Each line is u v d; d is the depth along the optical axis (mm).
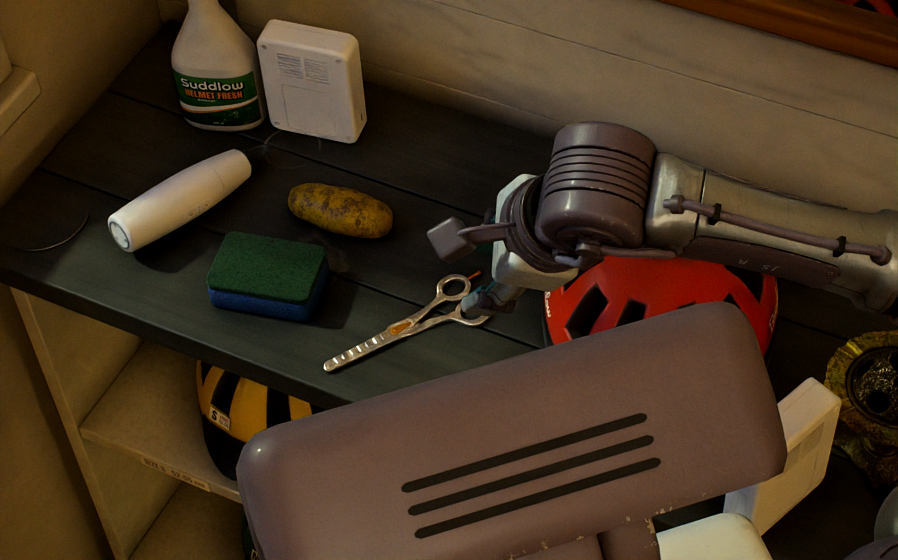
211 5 1502
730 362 579
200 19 1509
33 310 1605
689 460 573
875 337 1305
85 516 1965
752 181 1528
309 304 1438
